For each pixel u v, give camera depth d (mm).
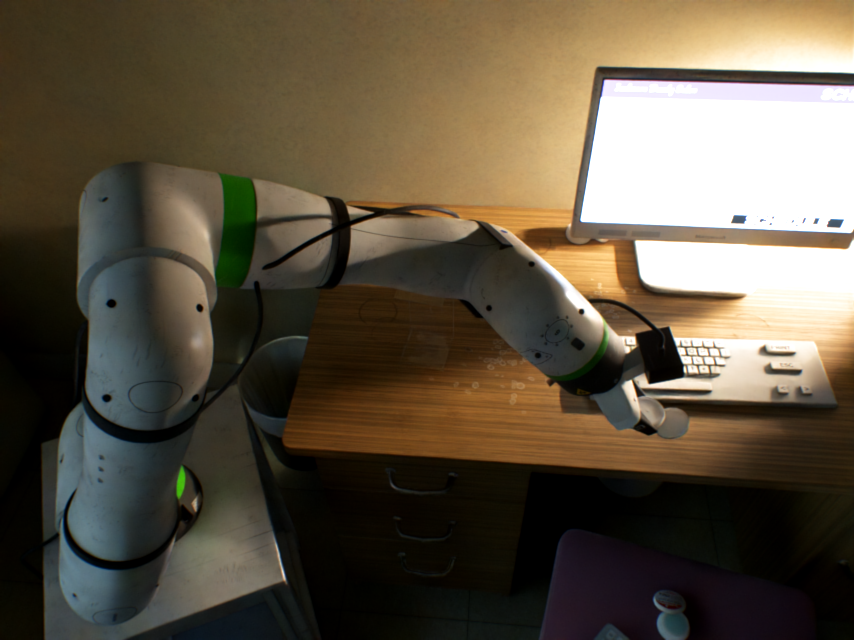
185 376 594
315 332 1297
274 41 1276
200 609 1032
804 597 1229
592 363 859
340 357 1257
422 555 1513
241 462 1188
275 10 1231
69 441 940
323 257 786
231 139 1449
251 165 1496
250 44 1285
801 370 1191
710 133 1139
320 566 1766
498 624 1664
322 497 1889
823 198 1202
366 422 1167
